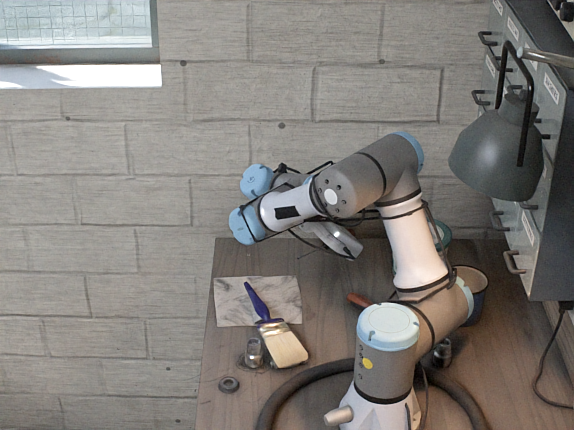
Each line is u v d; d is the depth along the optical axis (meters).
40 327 2.026
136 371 2.096
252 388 1.430
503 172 0.984
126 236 1.891
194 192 1.834
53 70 1.784
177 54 1.672
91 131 1.758
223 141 1.771
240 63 1.683
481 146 0.994
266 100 1.724
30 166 1.800
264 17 1.634
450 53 1.671
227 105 1.729
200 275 1.945
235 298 1.631
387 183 1.256
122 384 2.119
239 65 1.685
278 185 1.451
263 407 1.393
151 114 1.739
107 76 1.756
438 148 1.780
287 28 1.646
